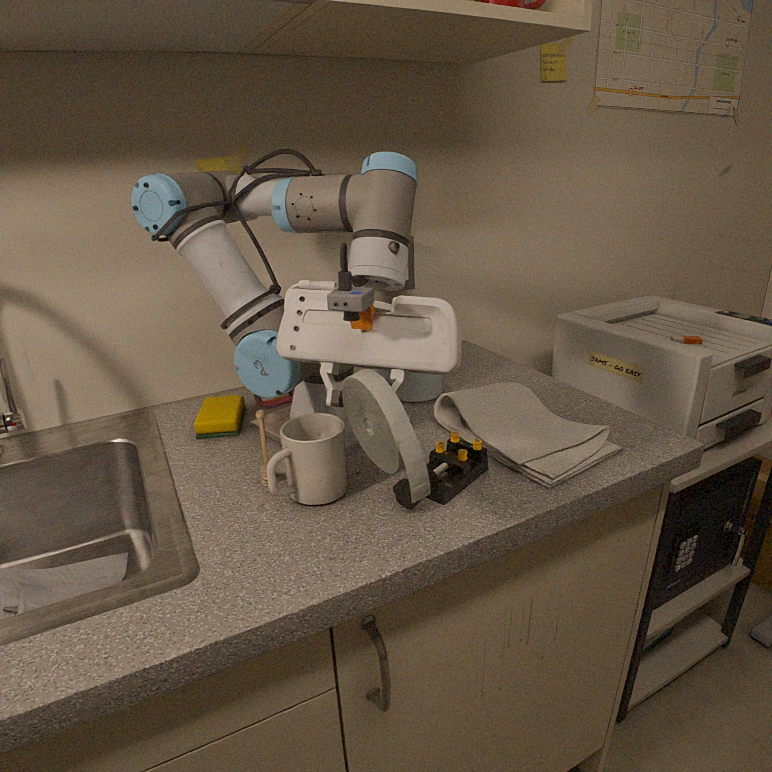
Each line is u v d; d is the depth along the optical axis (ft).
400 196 1.833
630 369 3.680
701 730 4.160
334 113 3.210
